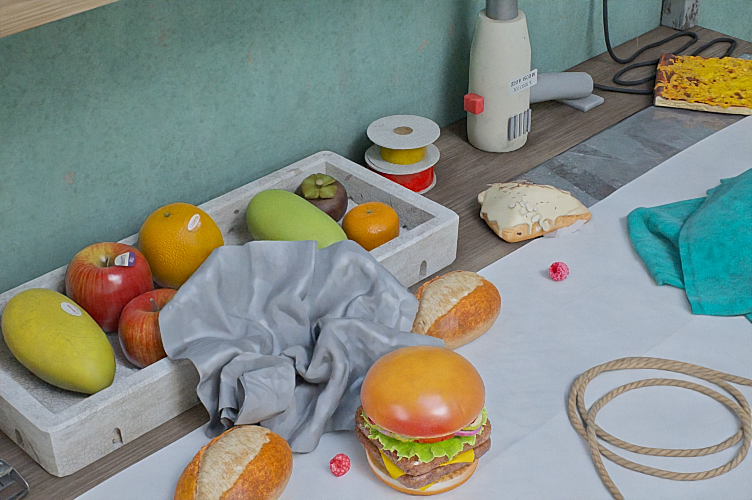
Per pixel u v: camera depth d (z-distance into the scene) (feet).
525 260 4.557
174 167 4.524
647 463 3.651
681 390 3.930
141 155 4.402
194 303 3.836
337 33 4.828
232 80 4.558
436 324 4.052
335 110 4.977
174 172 4.533
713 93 5.526
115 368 3.841
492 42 5.009
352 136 5.099
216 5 4.382
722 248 4.351
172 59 4.339
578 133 5.371
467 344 4.146
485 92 5.110
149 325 3.855
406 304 4.070
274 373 3.630
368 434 3.570
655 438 3.746
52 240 4.278
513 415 3.846
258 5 4.511
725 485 3.576
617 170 5.097
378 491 3.582
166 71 4.341
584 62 5.966
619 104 5.591
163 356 3.894
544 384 3.967
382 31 4.992
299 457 3.705
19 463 3.713
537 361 4.061
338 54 4.874
